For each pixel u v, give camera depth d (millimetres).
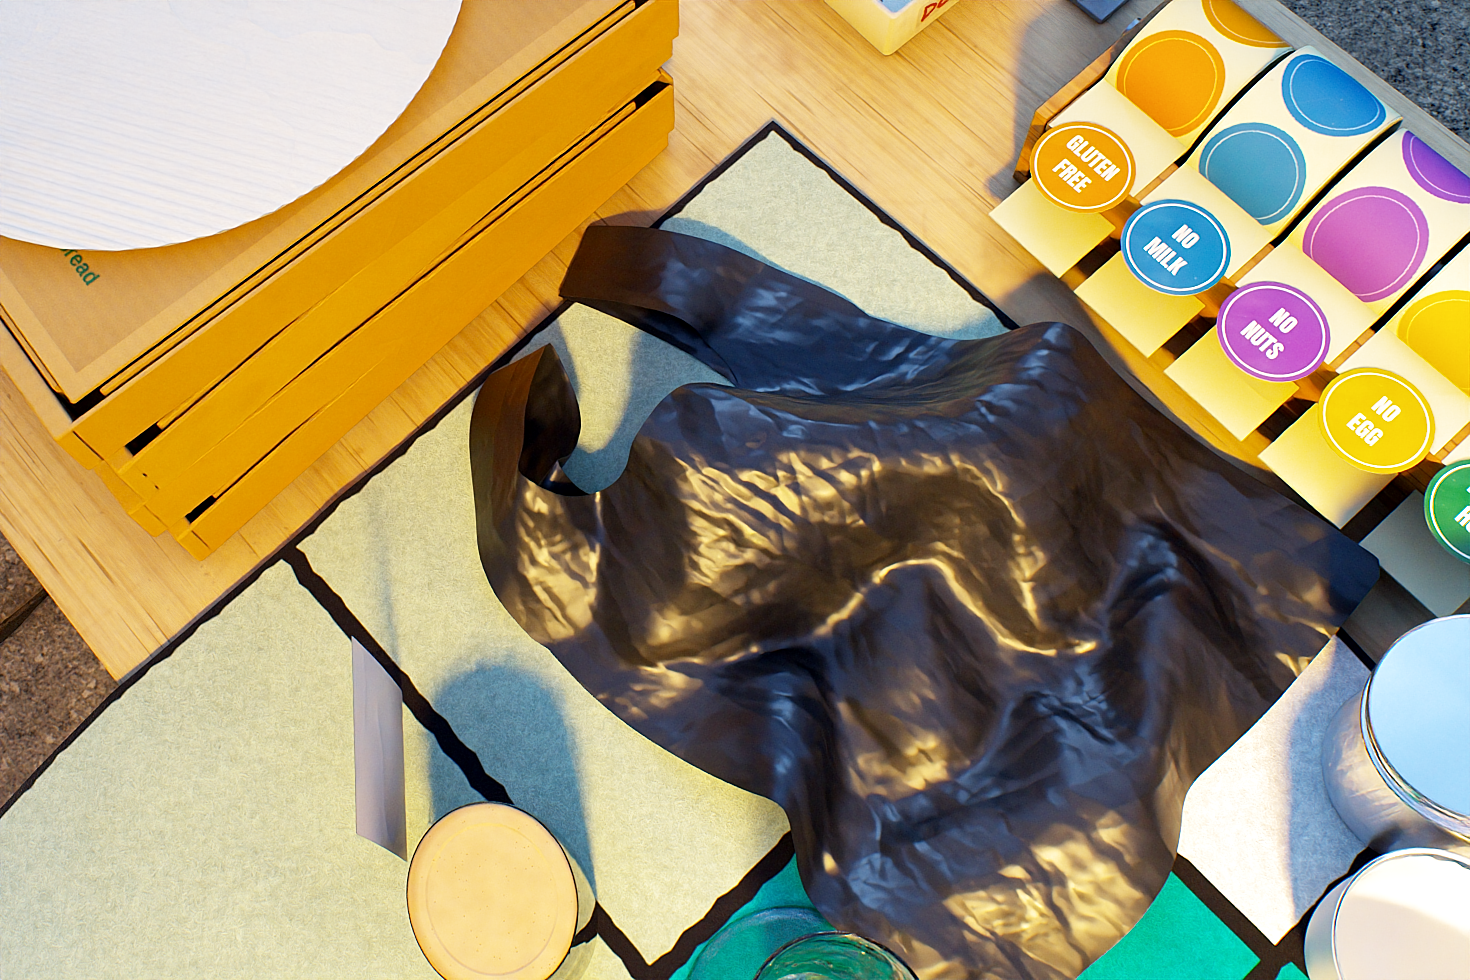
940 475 784
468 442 877
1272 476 834
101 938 796
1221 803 775
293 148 734
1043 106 844
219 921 793
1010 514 785
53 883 814
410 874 719
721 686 812
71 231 728
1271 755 781
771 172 920
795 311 884
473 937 707
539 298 908
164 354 720
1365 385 775
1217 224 812
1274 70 804
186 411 756
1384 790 710
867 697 798
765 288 891
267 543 870
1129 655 782
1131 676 775
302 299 752
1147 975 749
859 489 784
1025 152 880
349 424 883
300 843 806
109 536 880
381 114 736
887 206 910
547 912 708
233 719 832
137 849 810
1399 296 777
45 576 874
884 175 917
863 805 787
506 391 857
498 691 823
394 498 868
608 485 861
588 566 829
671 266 887
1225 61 815
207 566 868
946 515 799
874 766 792
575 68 757
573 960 718
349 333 817
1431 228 770
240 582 863
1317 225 793
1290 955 748
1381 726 685
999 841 751
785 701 788
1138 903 739
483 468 849
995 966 744
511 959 702
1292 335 787
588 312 898
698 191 920
